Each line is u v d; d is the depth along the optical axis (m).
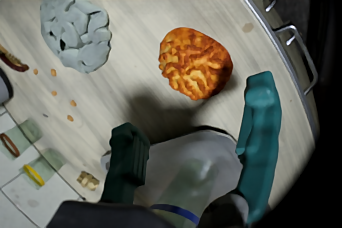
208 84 0.141
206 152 0.191
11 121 0.516
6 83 0.417
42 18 0.253
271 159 0.050
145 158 0.118
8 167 0.442
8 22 0.344
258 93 0.075
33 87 0.370
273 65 0.129
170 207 0.146
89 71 0.239
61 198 0.454
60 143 0.397
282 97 0.128
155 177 0.257
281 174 0.136
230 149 0.159
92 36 0.210
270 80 0.075
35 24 0.296
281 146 0.134
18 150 0.372
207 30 0.158
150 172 0.259
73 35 0.218
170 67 0.162
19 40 0.341
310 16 0.586
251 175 0.051
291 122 0.124
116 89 0.245
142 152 0.119
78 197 0.475
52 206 0.429
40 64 0.326
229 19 0.143
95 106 0.281
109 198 0.090
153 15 0.185
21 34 0.330
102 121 0.284
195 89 0.151
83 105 0.296
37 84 0.356
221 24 0.149
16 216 0.370
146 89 0.219
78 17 0.210
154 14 0.184
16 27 0.333
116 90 0.246
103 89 0.259
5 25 0.355
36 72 0.335
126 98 0.241
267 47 0.129
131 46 0.211
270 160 0.050
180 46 0.158
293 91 0.119
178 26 0.174
